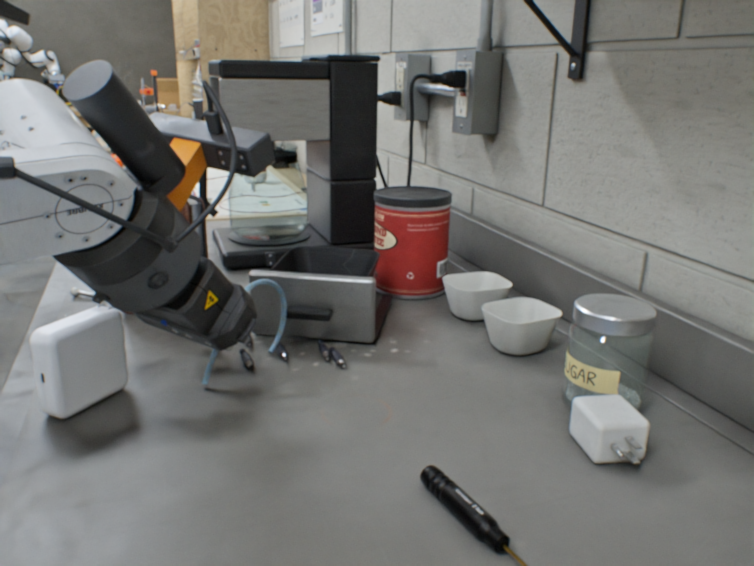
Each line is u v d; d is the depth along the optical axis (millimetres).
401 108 1205
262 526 440
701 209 622
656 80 663
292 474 497
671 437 556
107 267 452
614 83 723
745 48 563
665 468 512
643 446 514
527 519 451
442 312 833
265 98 923
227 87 903
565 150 818
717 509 465
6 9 955
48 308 824
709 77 601
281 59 2448
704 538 436
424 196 857
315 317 706
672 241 661
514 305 753
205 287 526
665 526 447
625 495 479
